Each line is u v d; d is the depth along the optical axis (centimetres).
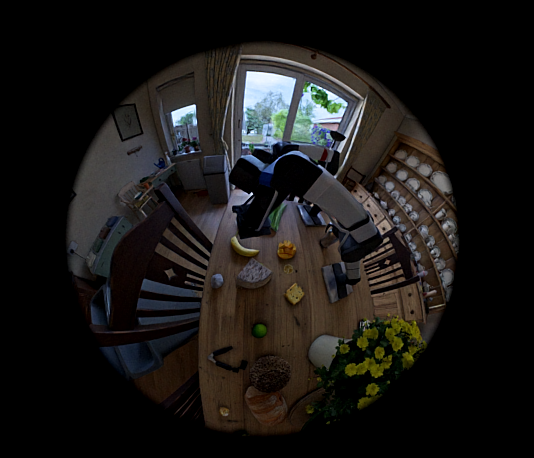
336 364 9.4
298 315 33.7
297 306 35.9
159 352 10.1
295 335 28.8
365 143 71.4
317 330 29.9
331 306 36.1
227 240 48.6
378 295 80.4
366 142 69.0
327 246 51.7
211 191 142.0
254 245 49.2
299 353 24.0
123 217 47.0
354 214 13.2
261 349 24.8
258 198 19.2
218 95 43.1
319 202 14.5
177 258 106.2
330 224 43.4
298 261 47.6
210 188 136.8
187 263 106.0
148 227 14.7
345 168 125.8
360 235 14.9
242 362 19.8
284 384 10.7
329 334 28.3
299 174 11.3
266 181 14.0
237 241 46.4
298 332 29.6
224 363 19.2
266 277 32.1
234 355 22.1
